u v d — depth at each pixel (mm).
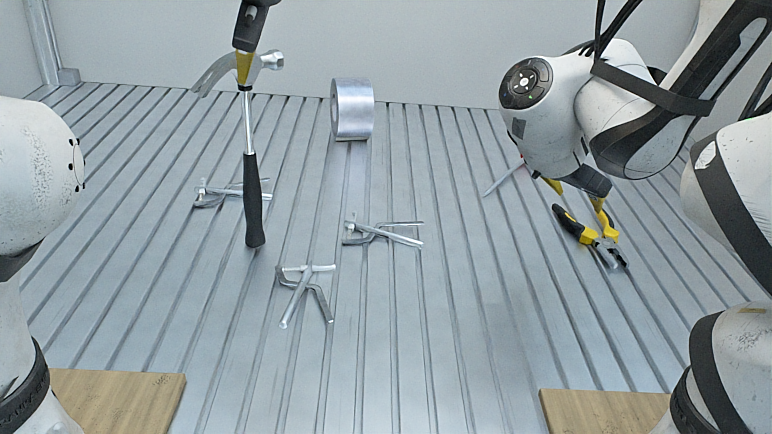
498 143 1387
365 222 1048
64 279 836
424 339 803
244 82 779
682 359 793
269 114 1409
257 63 789
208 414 658
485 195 1141
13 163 372
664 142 622
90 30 1430
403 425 664
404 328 801
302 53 1469
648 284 933
